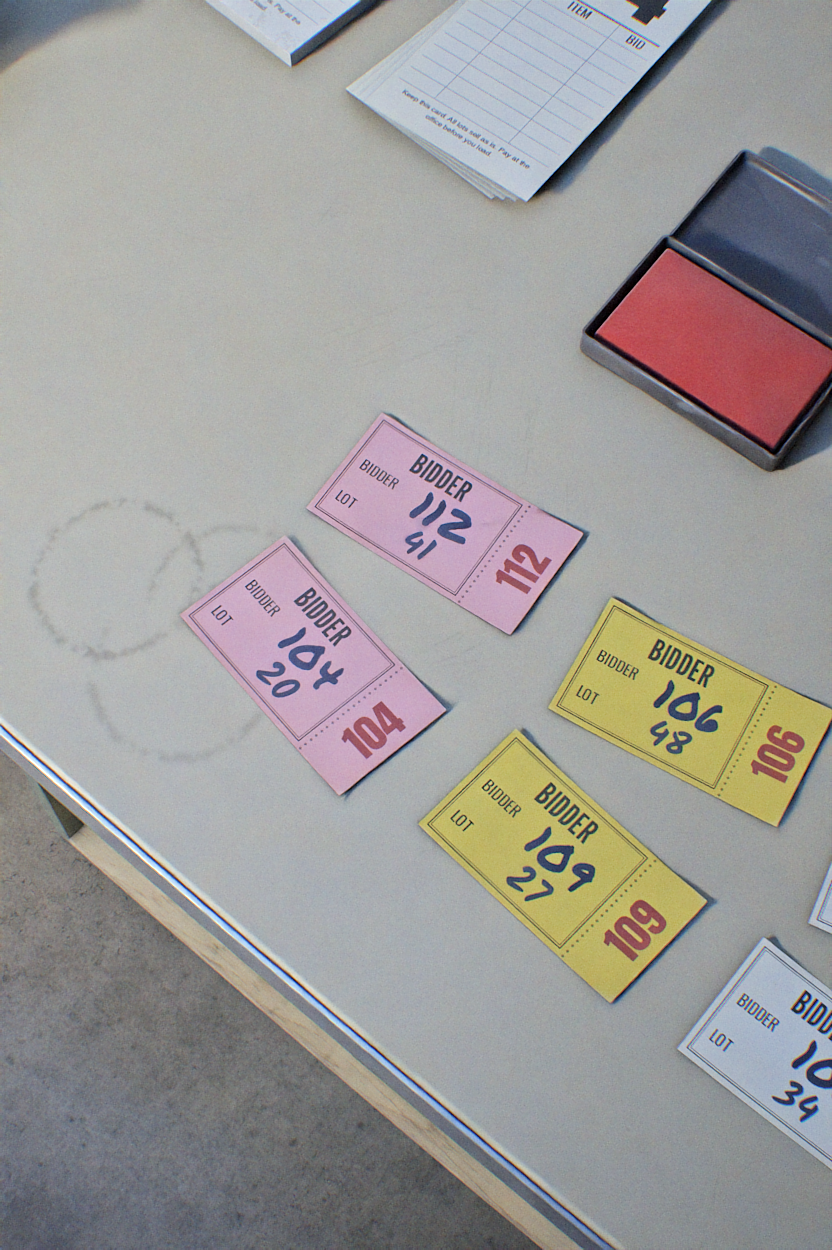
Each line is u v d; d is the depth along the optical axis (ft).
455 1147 5.057
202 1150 5.434
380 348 2.984
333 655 2.780
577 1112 2.519
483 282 3.031
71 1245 5.327
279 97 3.181
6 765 5.903
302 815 2.686
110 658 2.782
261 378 2.965
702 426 2.908
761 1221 2.458
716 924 2.619
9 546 2.855
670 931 2.608
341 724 2.737
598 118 3.125
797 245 3.045
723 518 2.864
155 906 5.327
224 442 2.921
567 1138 2.505
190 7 3.263
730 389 2.899
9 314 3.017
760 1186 2.476
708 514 2.866
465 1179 5.023
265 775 2.710
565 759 2.716
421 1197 5.377
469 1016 2.572
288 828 2.679
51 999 5.612
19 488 2.893
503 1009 2.575
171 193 3.105
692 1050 2.544
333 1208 5.367
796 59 3.209
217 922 2.630
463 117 3.123
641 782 2.701
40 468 2.907
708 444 2.913
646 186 3.104
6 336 3.000
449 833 2.669
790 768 2.700
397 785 2.703
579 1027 2.564
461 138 3.103
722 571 2.829
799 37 3.229
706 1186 2.478
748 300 2.962
